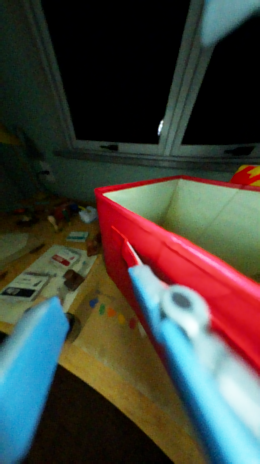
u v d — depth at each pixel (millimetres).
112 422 543
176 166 462
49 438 525
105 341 217
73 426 537
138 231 97
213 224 265
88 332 226
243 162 470
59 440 522
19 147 695
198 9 353
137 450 514
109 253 210
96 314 249
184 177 279
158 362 202
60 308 54
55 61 490
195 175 485
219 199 238
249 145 450
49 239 439
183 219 320
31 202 707
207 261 56
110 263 237
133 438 526
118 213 113
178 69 400
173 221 351
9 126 635
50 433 530
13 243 409
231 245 254
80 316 245
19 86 510
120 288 266
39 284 283
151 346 216
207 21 52
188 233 324
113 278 280
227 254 267
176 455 158
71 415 551
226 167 419
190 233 319
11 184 910
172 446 161
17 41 441
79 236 444
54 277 313
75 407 562
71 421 543
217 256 286
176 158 523
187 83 400
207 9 51
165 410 174
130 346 214
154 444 523
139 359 203
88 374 190
